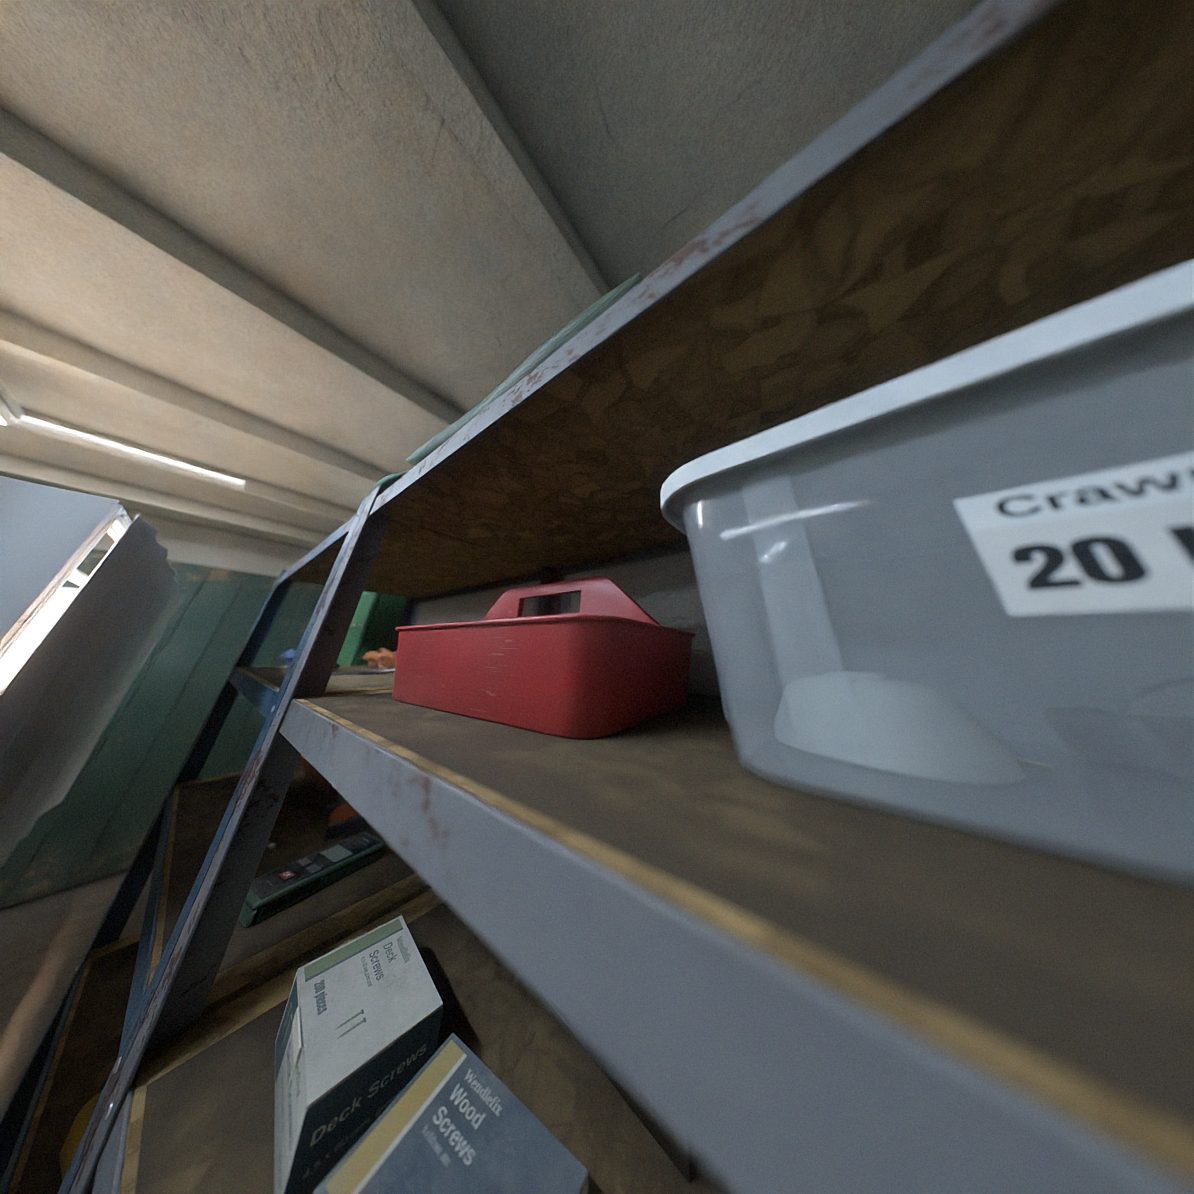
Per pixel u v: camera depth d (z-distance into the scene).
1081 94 0.123
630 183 0.496
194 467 1.256
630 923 0.077
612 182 0.496
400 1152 0.187
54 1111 0.433
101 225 0.503
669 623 0.576
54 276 0.638
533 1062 0.264
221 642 1.837
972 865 0.090
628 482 0.407
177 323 0.727
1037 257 0.173
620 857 0.091
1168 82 0.120
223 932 0.310
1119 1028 0.051
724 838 0.101
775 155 0.466
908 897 0.078
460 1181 0.177
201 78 0.412
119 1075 0.261
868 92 0.412
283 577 0.945
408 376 0.854
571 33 0.377
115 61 0.402
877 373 0.245
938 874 0.086
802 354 0.231
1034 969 0.060
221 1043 0.272
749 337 0.220
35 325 0.733
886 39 0.377
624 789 0.137
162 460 1.195
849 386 0.257
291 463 1.268
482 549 0.685
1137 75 0.119
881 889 0.080
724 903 0.075
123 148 0.472
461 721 0.263
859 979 0.058
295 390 0.908
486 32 0.378
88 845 1.401
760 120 0.436
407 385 0.847
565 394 0.271
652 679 0.291
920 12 0.361
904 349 0.226
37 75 0.413
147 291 0.662
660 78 0.406
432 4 0.353
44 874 1.313
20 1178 0.378
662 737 0.225
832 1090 0.052
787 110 0.427
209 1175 0.204
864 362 0.236
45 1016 0.890
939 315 0.203
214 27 0.378
